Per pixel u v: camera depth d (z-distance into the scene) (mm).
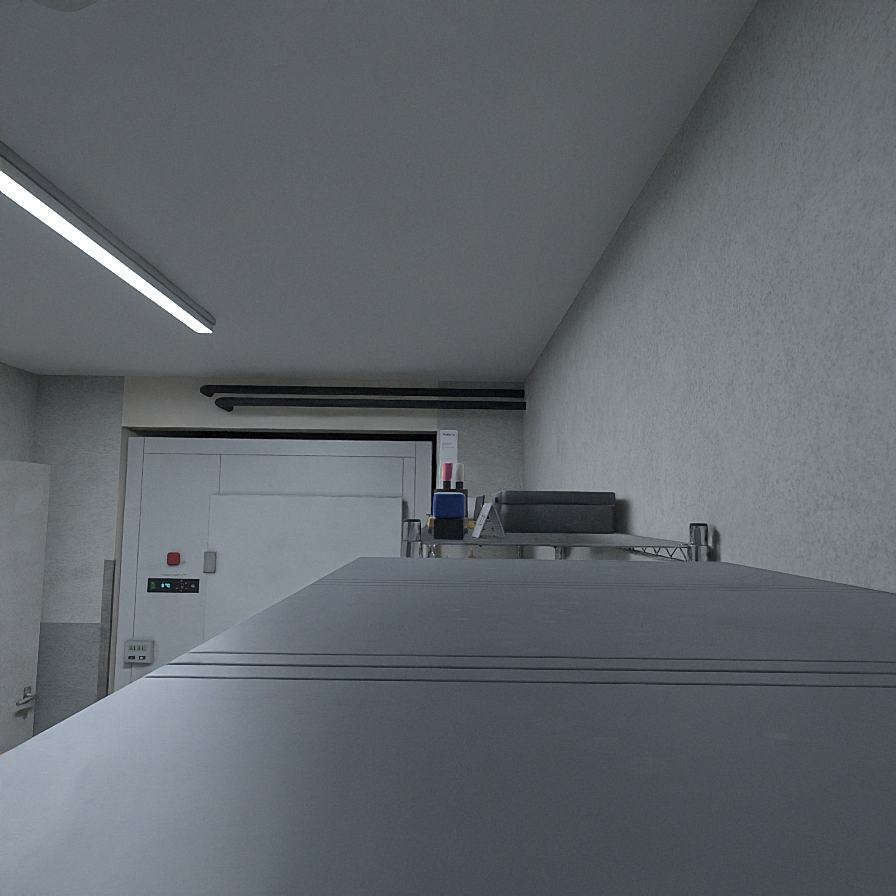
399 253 1608
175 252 1623
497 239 1517
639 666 267
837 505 624
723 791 148
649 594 504
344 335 2379
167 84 976
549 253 1595
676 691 231
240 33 869
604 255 1572
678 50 889
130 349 2639
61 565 3102
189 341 2498
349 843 123
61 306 2079
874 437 571
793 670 265
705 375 947
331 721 193
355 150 1149
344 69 937
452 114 1040
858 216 598
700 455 961
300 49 897
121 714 197
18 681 2853
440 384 3189
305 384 3186
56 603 3086
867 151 587
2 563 2757
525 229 1461
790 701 220
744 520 817
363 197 1322
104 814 133
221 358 2776
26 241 1568
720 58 903
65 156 1182
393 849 121
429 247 1569
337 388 3046
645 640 322
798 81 705
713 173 929
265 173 1232
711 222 933
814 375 666
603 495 1333
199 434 4162
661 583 583
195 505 3151
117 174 1244
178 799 140
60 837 123
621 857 119
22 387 3063
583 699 219
